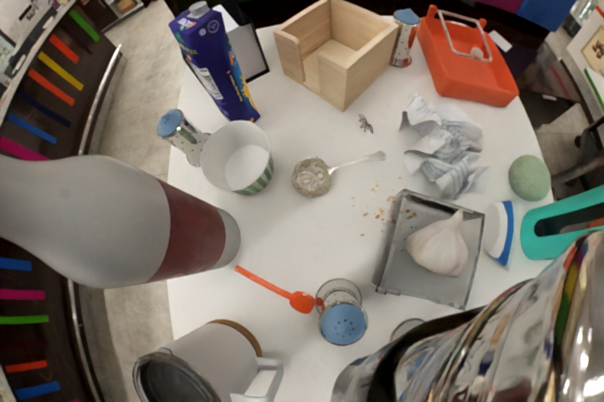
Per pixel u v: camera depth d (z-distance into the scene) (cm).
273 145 27.7
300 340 21.4
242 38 24.1
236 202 26.5
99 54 121.3
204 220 17.1
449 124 23.7
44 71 71.1
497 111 24.9
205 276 24.6
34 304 55.7
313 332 21.5
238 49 25.4
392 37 22.3
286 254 24.2
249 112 26.0
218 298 23.7
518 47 62.6
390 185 24.6
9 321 31.9
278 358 21.1
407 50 25.8
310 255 23.8
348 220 24.3
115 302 99.7
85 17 93.4
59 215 6.0
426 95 27.0
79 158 8.0
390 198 24.2
